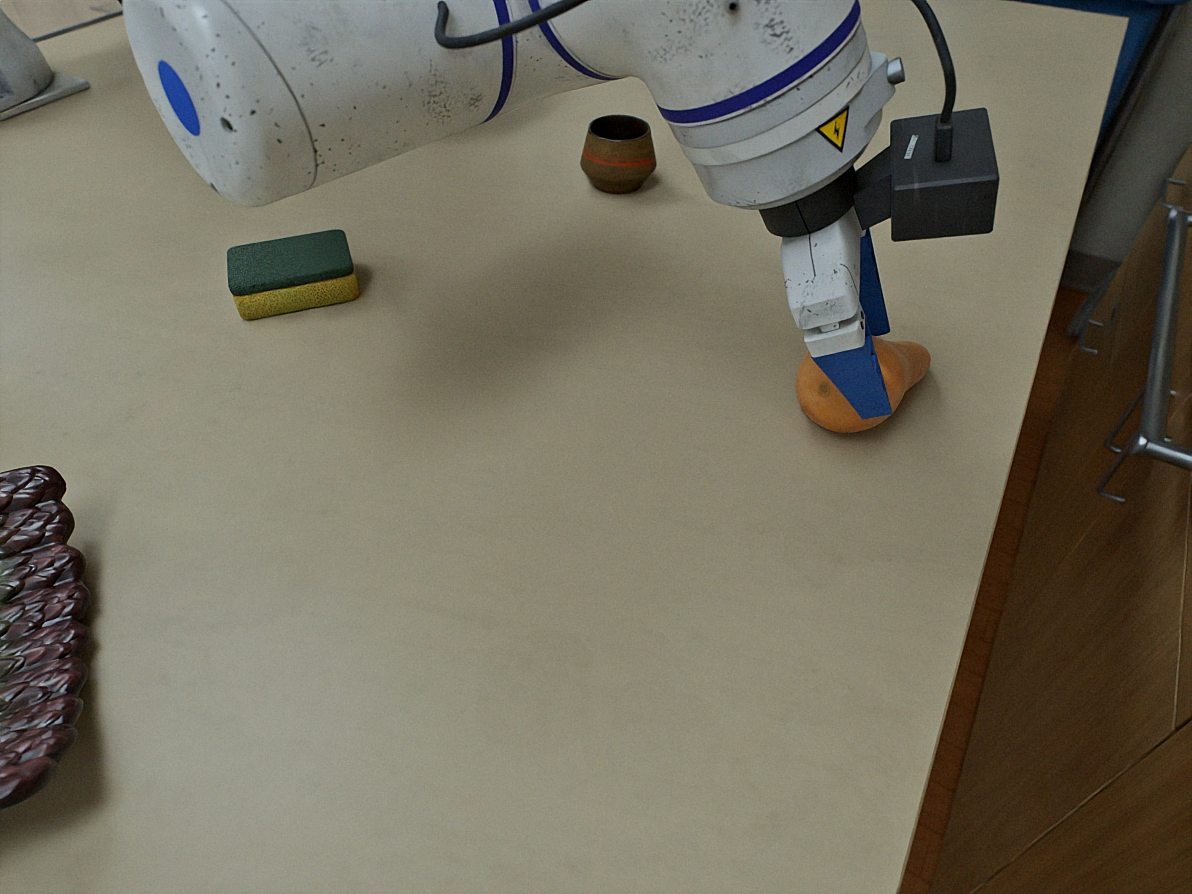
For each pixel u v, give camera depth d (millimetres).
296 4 299
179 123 336
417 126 357
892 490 487
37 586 414
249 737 375
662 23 321
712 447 514
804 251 401
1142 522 813
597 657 405
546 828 346
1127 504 890
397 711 384
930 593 433
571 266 668
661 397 549
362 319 614
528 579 440
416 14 328
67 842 342
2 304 628
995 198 360
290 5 298
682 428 527
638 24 329
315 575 442
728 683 395
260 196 330
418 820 348
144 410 539
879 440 519
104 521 469
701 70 329
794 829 346
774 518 471
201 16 282
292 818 349
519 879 331
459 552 453
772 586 437
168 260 674
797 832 345
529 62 378
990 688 1174
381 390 554
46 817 349
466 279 654
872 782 360
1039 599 1108
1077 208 739
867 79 349
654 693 391
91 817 349
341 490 487
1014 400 547
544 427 527
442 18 328
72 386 557
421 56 334
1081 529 1043
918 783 360
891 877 332
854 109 350
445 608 426
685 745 372
